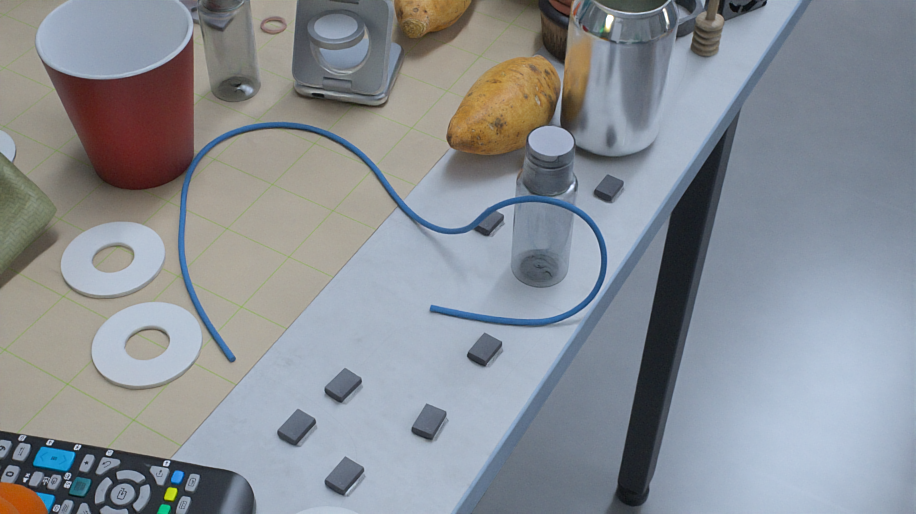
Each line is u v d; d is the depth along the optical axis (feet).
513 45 2.823
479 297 2.273
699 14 2.781
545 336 2.208
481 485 2.025
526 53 2.802
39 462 1.913
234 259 2.329
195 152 2.544
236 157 2.535
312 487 1.976
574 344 2.231
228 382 2.121
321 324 2.221
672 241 3.718
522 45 2.823
